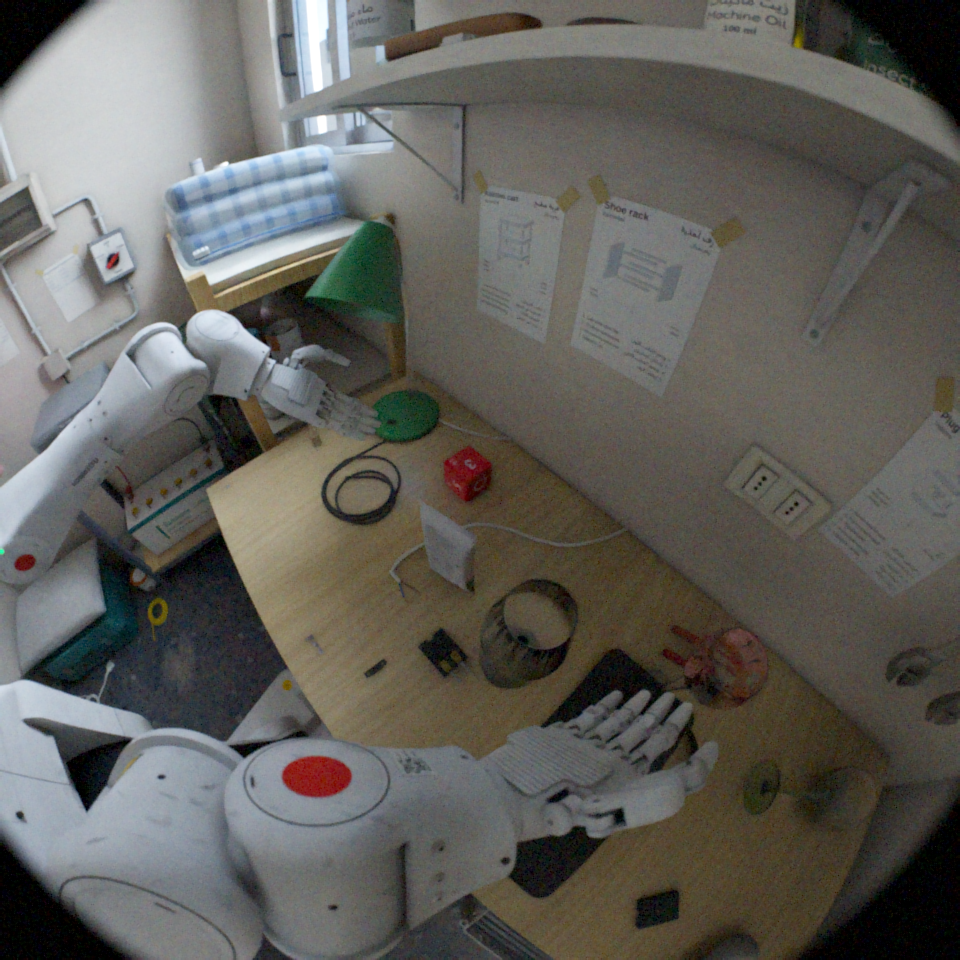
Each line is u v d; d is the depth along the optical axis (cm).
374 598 50.4
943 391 14.4
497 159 38.2
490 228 46.4
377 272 42.9
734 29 7.0
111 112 46.5
